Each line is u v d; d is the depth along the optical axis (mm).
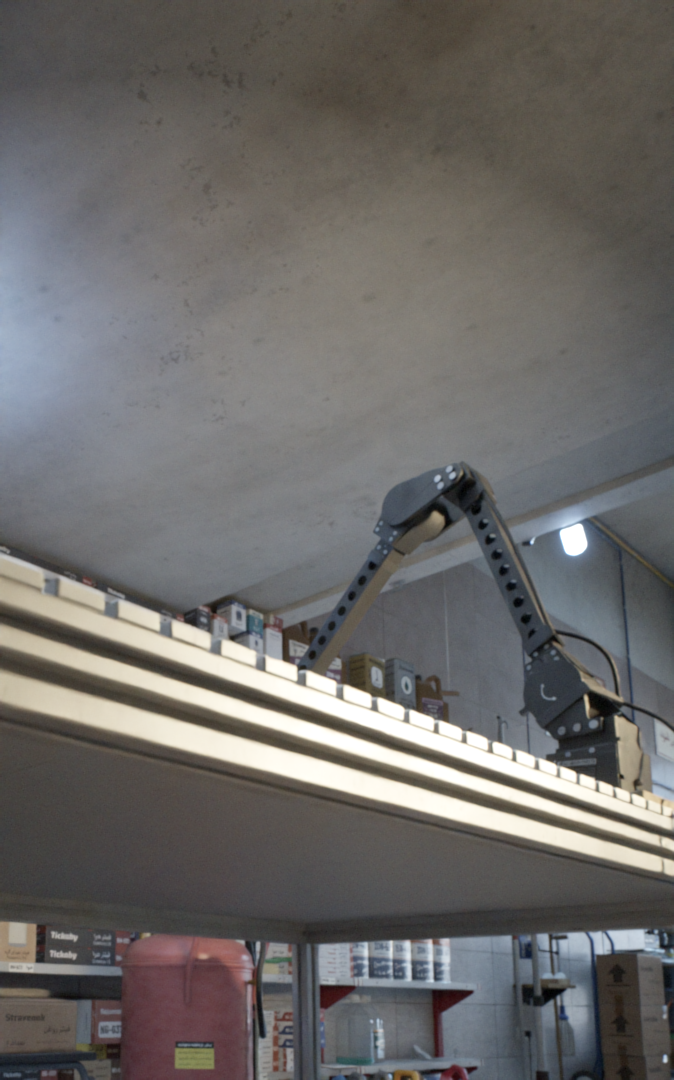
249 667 593
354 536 3029
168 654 544
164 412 2407
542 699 1164
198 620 3607
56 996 3219
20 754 756
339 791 657
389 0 1413
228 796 899
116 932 3138
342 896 1710
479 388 2296
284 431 2479
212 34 1466
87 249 1889
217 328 2105
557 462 2846
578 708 1128
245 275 1950
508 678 5844
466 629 5546
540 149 1655
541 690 1167
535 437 2490
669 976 6019
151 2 1421
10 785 865
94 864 1355
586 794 903
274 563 3222
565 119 1598
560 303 2016
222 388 2309
